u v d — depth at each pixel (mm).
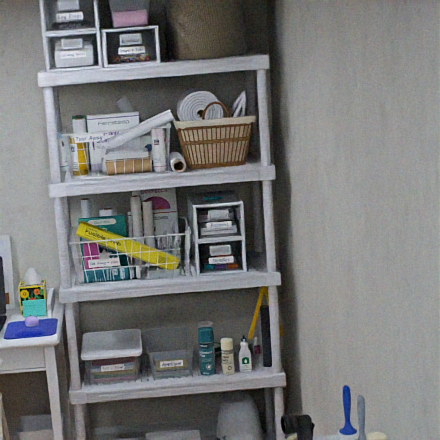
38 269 4653
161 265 4284
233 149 4163
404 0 2340
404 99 2407
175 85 4505
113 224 4374
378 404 2935
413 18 2281
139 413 4817
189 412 4826
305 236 3932
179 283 4193
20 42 4440
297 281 4216
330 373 3645
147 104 4517
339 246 3303
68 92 4493
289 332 4558
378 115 2663
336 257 3366
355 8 2819
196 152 4152
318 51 3384
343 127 3097
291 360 4568
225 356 4314
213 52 4061
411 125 2367
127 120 4265
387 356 2780
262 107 4071
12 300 4589
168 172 4158
